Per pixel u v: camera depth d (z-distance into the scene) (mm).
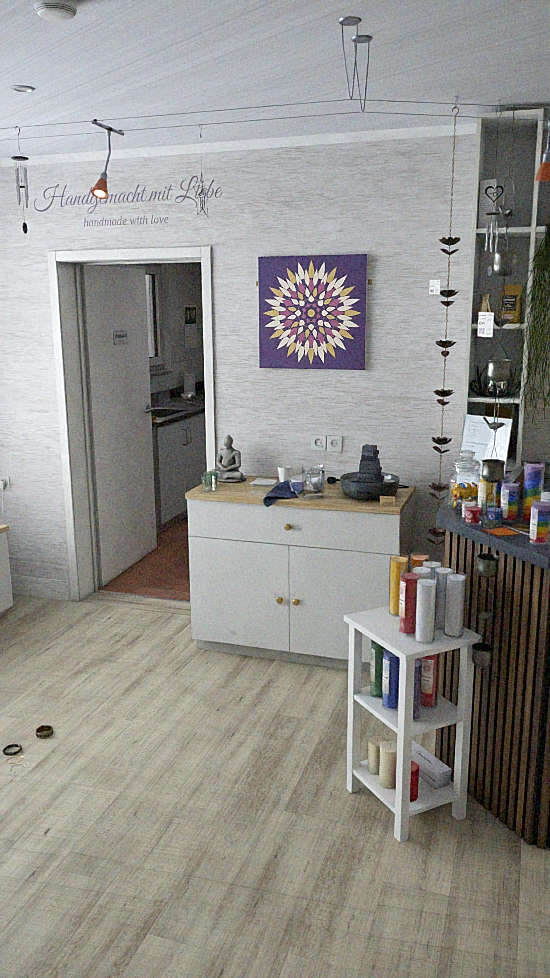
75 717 3452
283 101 3118
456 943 2222
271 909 2352
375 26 2277
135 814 2793
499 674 2673
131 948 2213
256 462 4229
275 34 2340
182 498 6448
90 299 4666
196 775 3022
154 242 4139
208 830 2706
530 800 2584
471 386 3583
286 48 2469
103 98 3054
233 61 2598
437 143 3603
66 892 2425
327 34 2343
